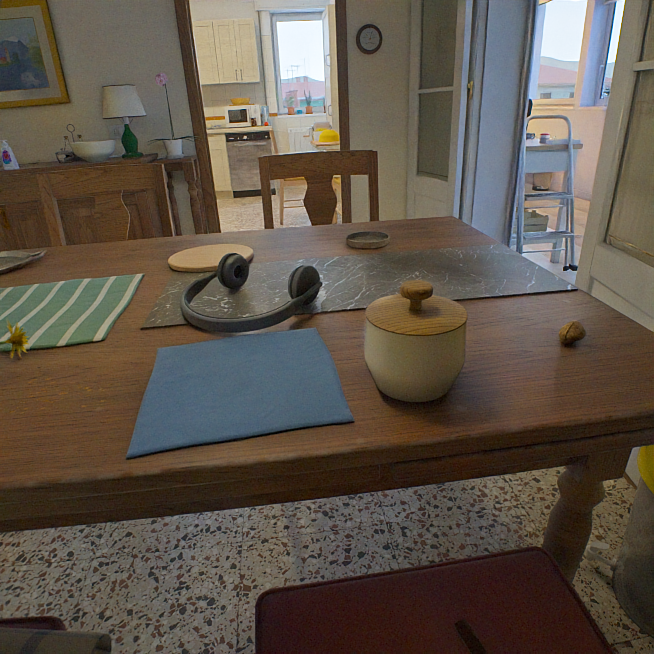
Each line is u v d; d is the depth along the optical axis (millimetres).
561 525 634
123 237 1539
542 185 5880
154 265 958
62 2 2531
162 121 2875
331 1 4916
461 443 424
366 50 2798
